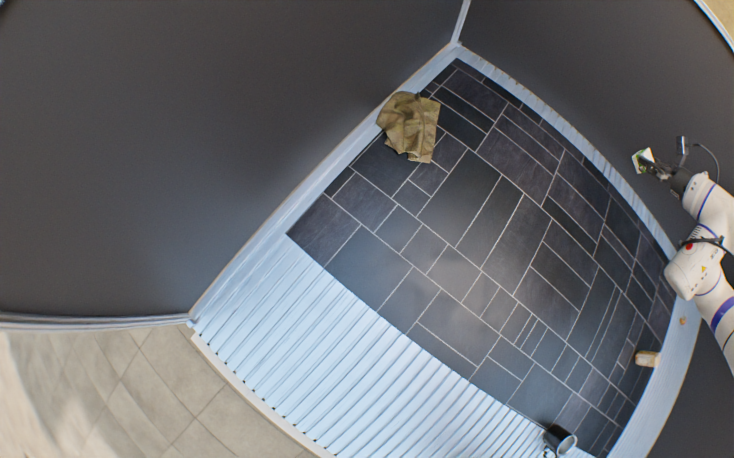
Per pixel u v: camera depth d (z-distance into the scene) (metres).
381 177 0.689
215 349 0.556
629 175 0.667
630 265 0.601
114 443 0.938
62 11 0.077
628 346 0.517
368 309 0.594
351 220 0.655
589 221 0.650
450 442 0.482
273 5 0.261
